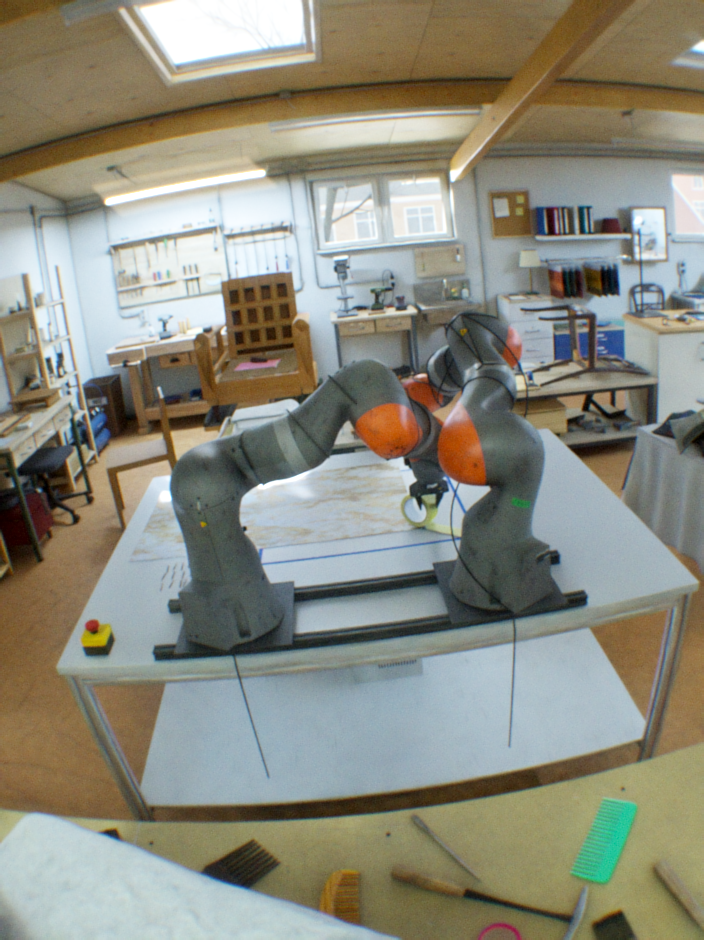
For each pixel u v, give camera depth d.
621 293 6.516
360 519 2.092
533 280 6.446
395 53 3.509
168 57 3.204
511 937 0.750
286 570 1.840
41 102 3.272
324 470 2.517
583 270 6.421
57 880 0.452
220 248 6.180
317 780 1.811
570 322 4.515
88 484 4.858
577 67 3.776
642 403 4.664
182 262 6.206
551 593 1.509
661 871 0.788
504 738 1.884
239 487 1.416
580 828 0.939
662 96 4.091
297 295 6.412
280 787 1.793
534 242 6.309
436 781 1.755
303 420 1.372
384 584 1.676
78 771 2.140
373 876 0.914
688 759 1.024
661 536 2.845
